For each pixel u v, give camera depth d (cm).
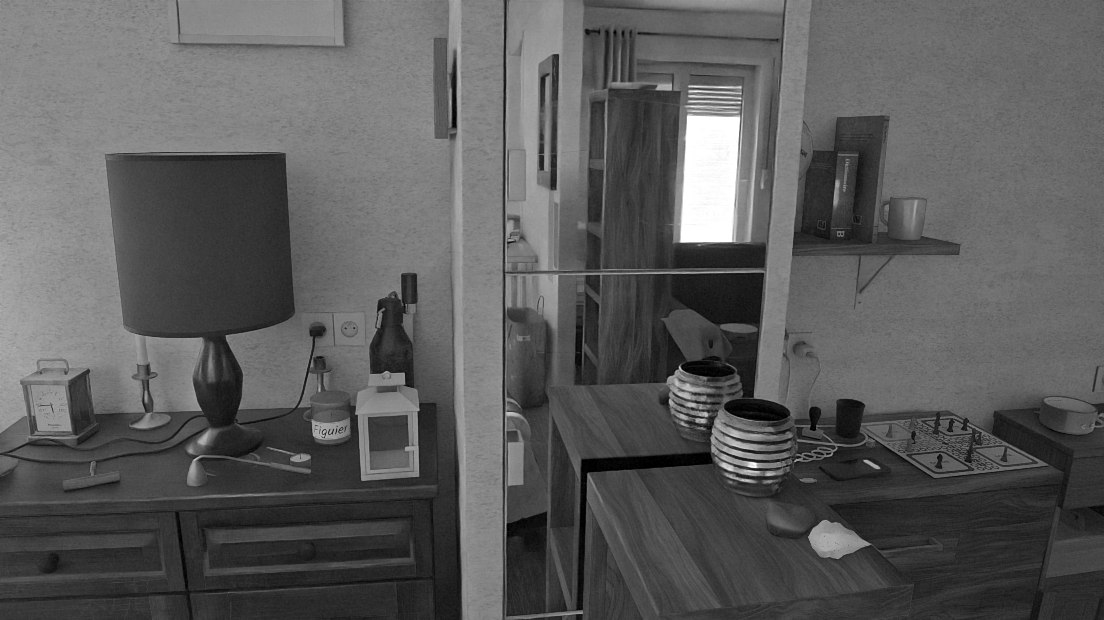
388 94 156.4
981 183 184.1
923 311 189.7
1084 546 187.1
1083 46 180.2
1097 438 178.6
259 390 166.4
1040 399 202.7
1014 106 180.7
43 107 145.7
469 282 104.7
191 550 127.8
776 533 92.9
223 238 122.8
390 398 130.8
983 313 193.0
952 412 198.5
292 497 126.5
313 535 131.2
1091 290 197.3
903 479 154.2
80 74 145.5
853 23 169.2
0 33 141.2
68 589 125.8
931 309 190.0
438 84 109.3
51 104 145.9
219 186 120.8
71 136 147.9
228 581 130.3
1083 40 179.8
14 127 145.6
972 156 181.9
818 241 161.4
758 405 111.0
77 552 124.7
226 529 128.8
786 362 185.5
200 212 120.1
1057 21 177.4
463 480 116.9
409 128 158.7
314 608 134.2
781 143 107.5
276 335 164.2
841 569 86.4
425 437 151.0
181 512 126.0
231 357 140.1
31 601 125.3
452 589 185.9
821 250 157.0
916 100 176.1
